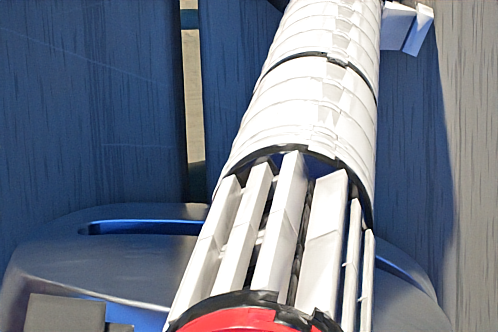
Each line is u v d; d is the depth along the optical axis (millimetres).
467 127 245
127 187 256
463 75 242
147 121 251
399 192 250
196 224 239
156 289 209
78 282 213
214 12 243
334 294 96
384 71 243
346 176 122
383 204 251
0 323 228
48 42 249
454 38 240
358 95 151
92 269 218
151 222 240
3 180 258
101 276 215
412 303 222
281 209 107
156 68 248
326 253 103
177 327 91
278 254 99
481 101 243
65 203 258
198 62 994
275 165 123
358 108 146
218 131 250
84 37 248
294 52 163
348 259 109
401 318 213
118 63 248
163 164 254
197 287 99
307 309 94
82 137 254
